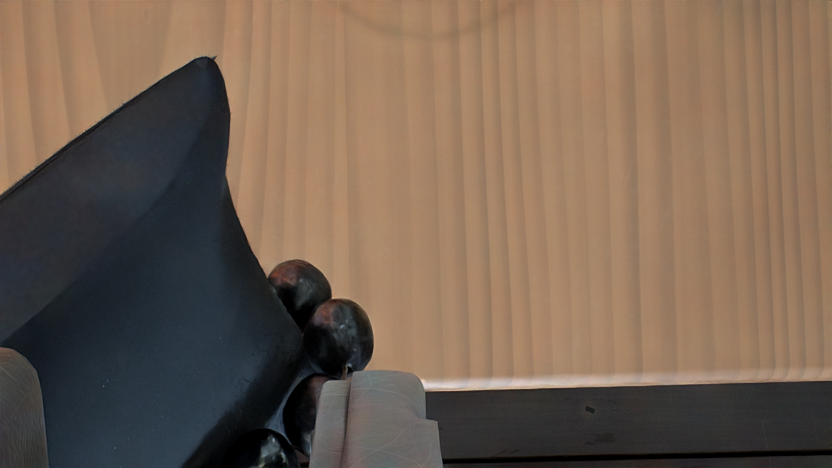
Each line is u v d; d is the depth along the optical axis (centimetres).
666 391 95.0
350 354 19.0
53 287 15.1
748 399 94.6
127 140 15.7
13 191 15.7
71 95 34.8
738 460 94.5
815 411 94.2
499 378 33.9
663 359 33.6
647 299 33.7
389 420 15.9
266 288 18.5
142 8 34.8
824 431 94.1
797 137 33.6
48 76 34.9
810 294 33.4
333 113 34.4
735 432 94.5
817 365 33.4
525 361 33.8
